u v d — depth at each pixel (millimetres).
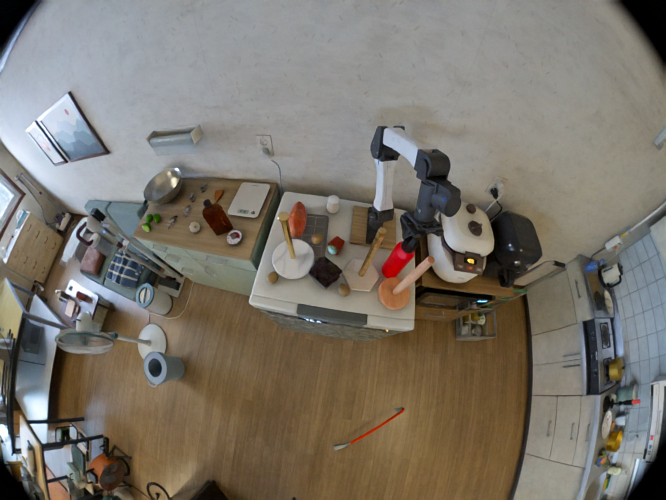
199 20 372
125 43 358
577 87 286
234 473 1005
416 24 369
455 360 1483
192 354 1419
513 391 1309
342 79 585
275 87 633
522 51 308
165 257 1085
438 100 577
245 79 602
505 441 1085
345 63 531
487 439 1126
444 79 502
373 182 1006
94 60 359
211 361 1413
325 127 775
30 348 760
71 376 1050
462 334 1481
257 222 980
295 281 834
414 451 1145
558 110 401
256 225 973
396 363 1483
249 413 1260
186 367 1364
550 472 553
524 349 1489
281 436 1197
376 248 625
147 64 477
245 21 403
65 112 526
